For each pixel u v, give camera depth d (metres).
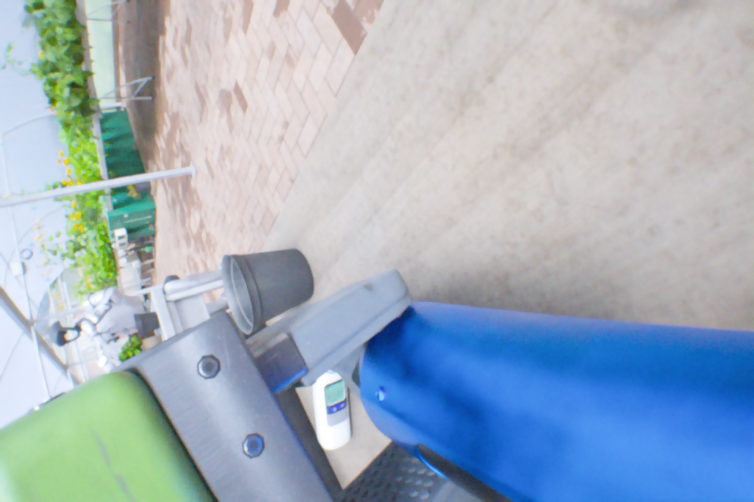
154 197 6.727
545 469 0.064
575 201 0.218
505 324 0.092
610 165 0.198
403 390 0.106
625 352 0.063
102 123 7.087
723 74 0.150
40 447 0.065
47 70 3.841
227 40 2.746
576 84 0.203
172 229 5.957
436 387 0.094
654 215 0.186
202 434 0.080
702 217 0.169
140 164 6.971
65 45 3.731
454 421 0.086
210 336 0.087
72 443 0.068
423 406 0.097
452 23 0.258
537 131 0.227
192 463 0.080
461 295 0.304
